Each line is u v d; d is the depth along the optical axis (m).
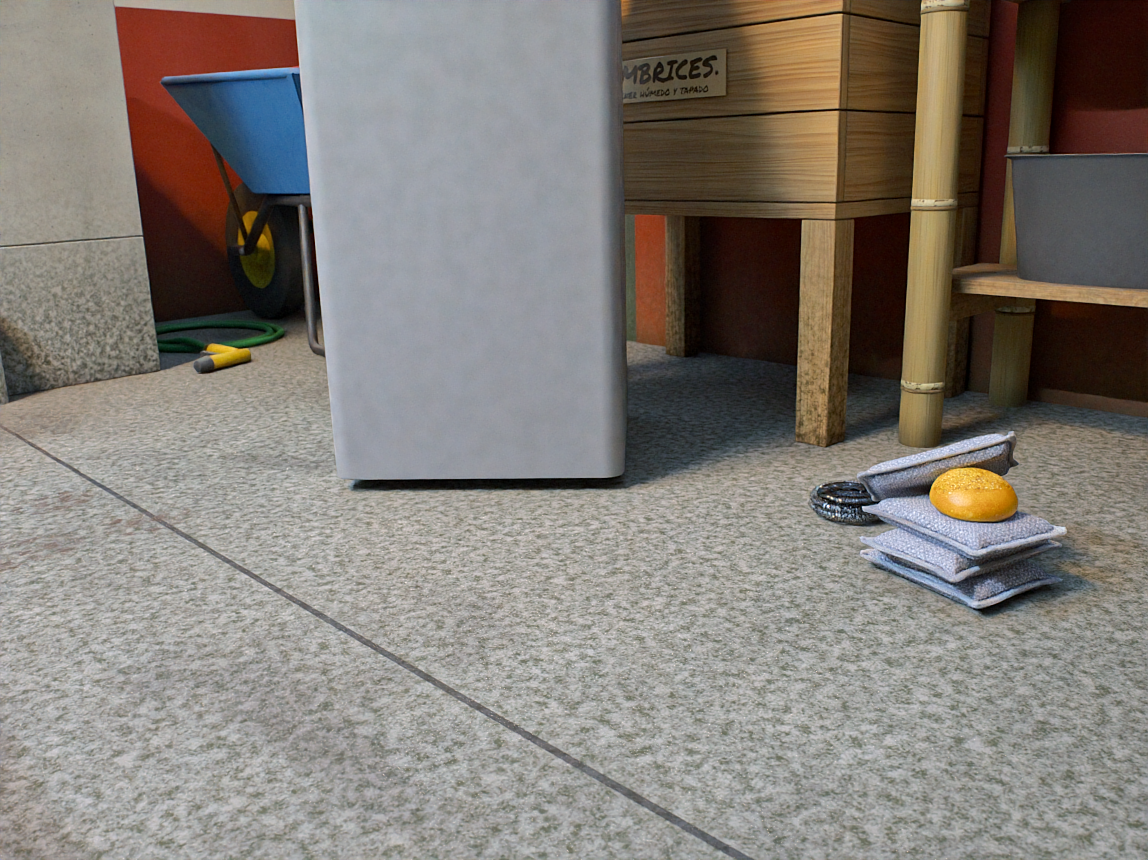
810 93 1.219
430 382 1.135
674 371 1.817
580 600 0.874
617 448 1.150
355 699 0.719
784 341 1.845
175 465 1.314
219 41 2.609
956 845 0.546
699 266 1.925
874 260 1.679
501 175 1.069
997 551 0.818
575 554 0.977
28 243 1.747
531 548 0.996
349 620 0.846
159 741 0.670
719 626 0.817
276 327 2.379
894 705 0.690
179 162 2.592
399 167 1.073
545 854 0.550
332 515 1.107
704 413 1.509
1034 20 1.351
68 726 0.690
